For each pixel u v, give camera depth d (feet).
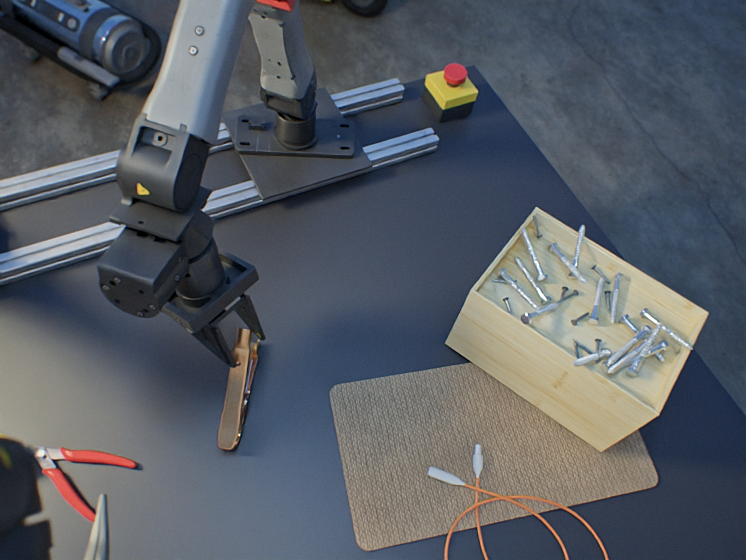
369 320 2.849
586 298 2.545
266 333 2.754
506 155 3.474
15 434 2.410
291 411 2.591
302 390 2.642
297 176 3.066
